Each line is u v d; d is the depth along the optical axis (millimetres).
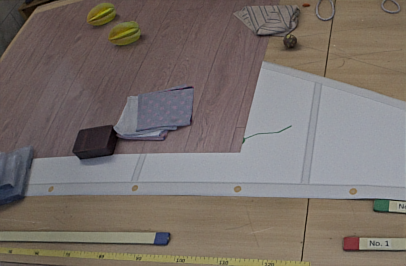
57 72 1031
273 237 791
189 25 1070
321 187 833
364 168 849
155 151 885
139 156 883
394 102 921
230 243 789
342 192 826
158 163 872
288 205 819
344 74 962
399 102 921
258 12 1061
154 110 915
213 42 1031
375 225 796
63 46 1084
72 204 839
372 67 970
